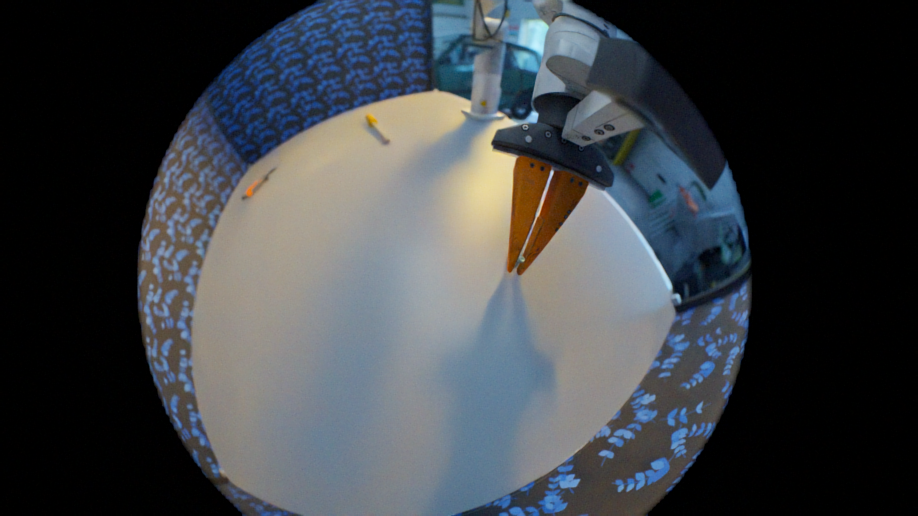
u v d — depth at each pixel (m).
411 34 0.308
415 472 0.122
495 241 0.227
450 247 0.224
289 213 0.273
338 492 0.099
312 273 0.215
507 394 0.156
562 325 0.181
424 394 0.158
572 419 0.136
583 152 0.094
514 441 0.134
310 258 0.225
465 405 0.153
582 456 0.105
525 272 0.209
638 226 1.222
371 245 0.229
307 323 0.187
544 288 0.200
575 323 0.181
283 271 0.218
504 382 0.161
